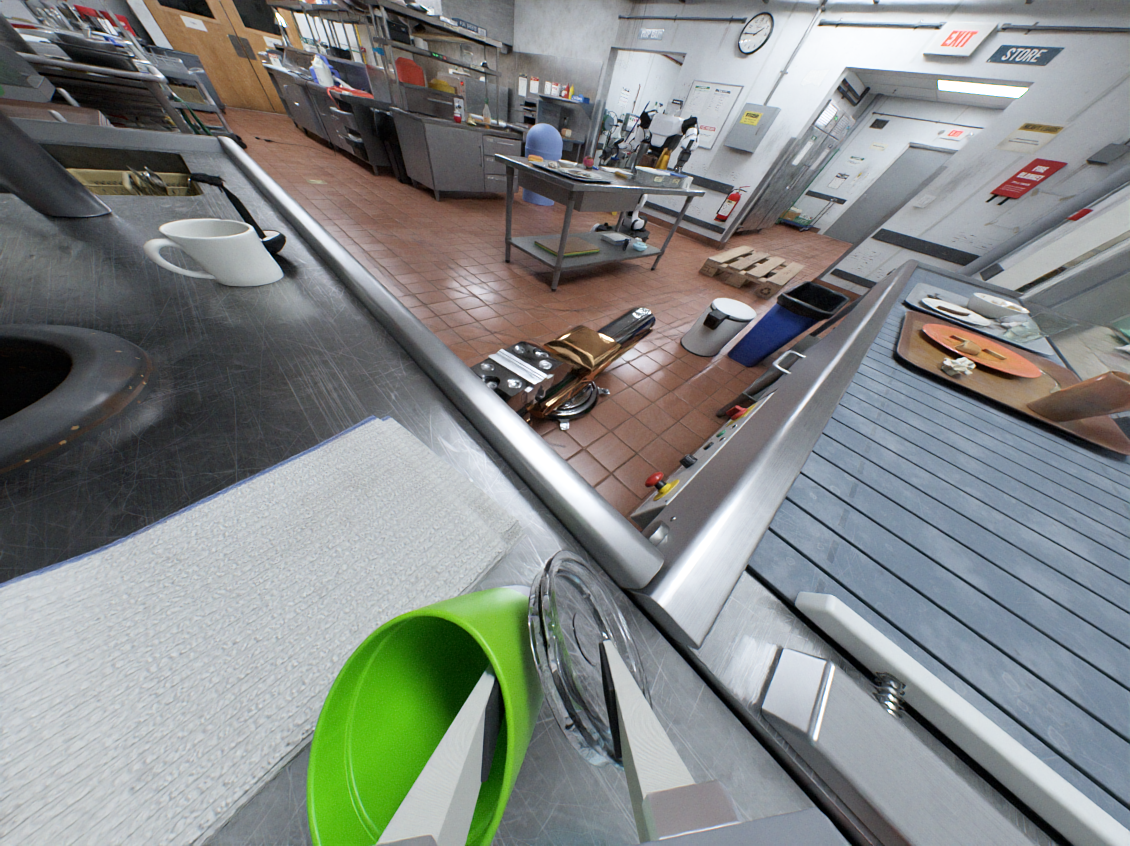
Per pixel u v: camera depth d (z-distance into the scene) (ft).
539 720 0.566
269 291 1.404
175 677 0.502
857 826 0.502
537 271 7.997
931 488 1.139
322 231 1.716
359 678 0.408
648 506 1.531
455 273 7.064
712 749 0.577
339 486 0.771
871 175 19.169
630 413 4.605
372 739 0.389
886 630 0.742
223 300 1.299
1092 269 3.737
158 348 1.049
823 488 1.059
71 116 3.008
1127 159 6.426
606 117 16.913
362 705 0.400
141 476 0.749
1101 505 1.248
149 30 14.166
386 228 8.370
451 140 9.815
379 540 0.701
